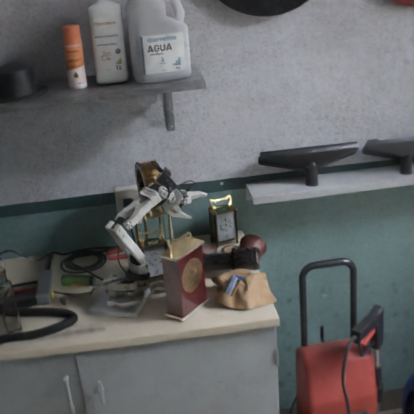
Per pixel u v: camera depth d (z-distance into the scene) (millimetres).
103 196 2348
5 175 2280
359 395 2304
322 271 2555
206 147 2333
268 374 2014
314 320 2625
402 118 2383
